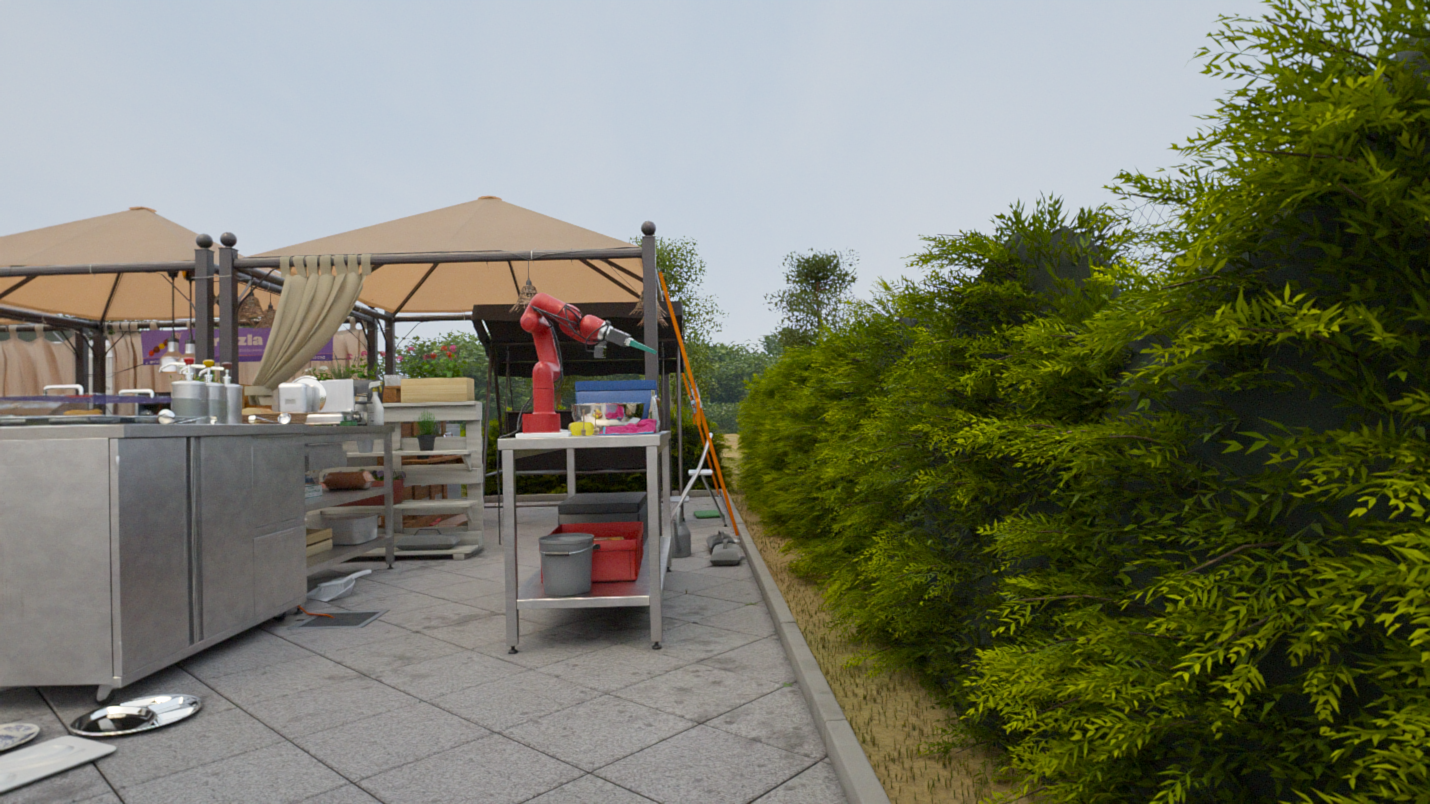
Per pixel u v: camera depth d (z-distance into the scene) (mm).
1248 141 864
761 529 6172
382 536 4769
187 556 2716
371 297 7724
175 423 2713
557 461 7234
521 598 2958
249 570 3103
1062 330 1707
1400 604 647
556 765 1952
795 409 4794
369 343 8506
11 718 2315
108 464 2387
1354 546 864
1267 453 1026
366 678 2669
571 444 2939
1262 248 993
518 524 6836
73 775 1919
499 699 2439
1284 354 1008
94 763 2006
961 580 2128
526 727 2205
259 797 1798
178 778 1901
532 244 5869
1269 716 1003
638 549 3401
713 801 1746
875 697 2331
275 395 6263
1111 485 1403
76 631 2370
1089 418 1586
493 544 5697
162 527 2589
